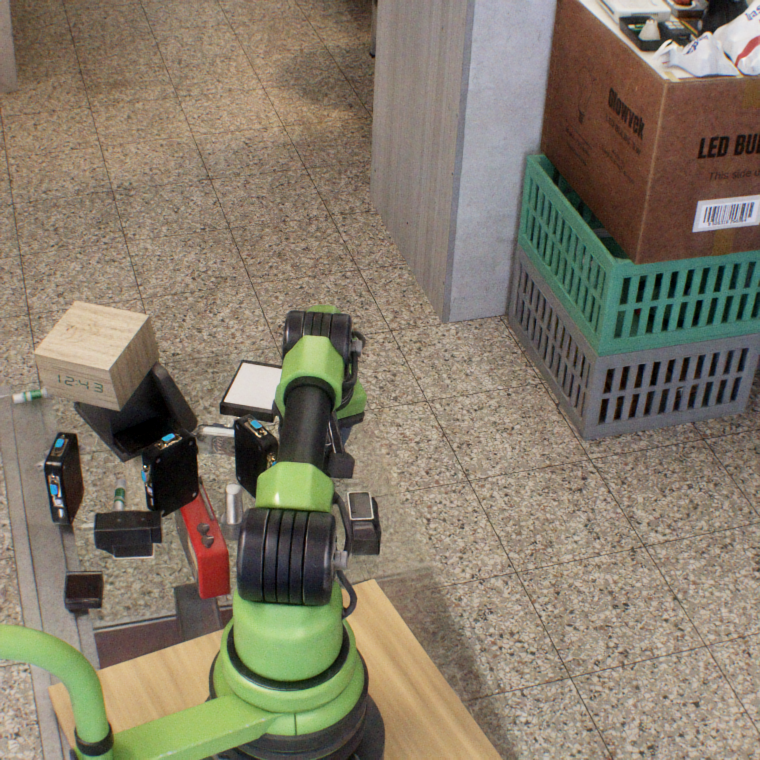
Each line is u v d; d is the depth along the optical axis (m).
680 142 2.696
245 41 4.922
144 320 1.552
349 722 1.159
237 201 3.986
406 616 2.720
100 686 1.025
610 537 2.926
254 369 1.749
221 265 3.708
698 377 3.281
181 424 1.645
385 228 3.898
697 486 3.070
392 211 3.817
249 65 4.753
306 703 1.126
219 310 3.537
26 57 4.763
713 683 2.608
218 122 4.389
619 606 2.765
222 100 4.520
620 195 2.877
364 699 1.175
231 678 1.136
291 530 1.066
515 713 2.534
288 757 1.151
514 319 3.493
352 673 1.158
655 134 2.675
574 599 2.776
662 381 3.139
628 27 2.734
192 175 4.101
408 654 1.379
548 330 3.298
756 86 2.662
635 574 2.840
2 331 3.426
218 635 1.387
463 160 3.241
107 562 2.799
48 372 1.540
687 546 2.913
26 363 3.323
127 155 4.190
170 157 4.188
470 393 3.305
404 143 3.606
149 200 3.973
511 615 2.734
